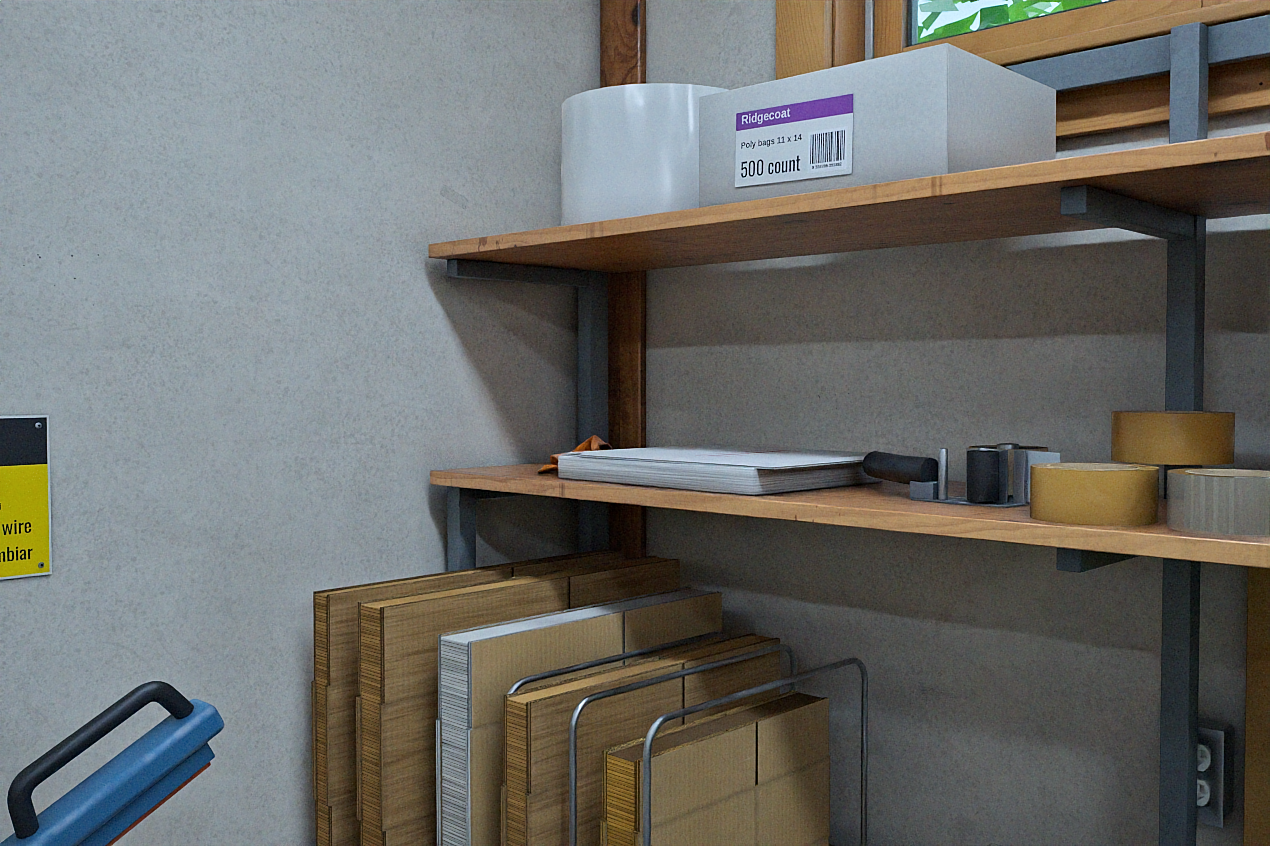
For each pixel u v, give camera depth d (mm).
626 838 1244
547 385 1864
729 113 1309
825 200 1195
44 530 1321
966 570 1513
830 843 1671
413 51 1667
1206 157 942
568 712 1309
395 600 1446
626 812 1243
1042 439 1438
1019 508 1170
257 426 1508
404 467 1673
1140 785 1367
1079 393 1404
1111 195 1080
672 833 1268
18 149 1296
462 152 1733
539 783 1281
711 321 1798
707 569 1817
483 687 1353
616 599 1669
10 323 1294
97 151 1357
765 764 1384
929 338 1541
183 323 1435
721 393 1788
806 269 1673
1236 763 1294
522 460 1831
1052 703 1438
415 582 1563
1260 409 1267
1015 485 1201
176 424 1432
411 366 1677
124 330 1384
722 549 1795
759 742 1375
